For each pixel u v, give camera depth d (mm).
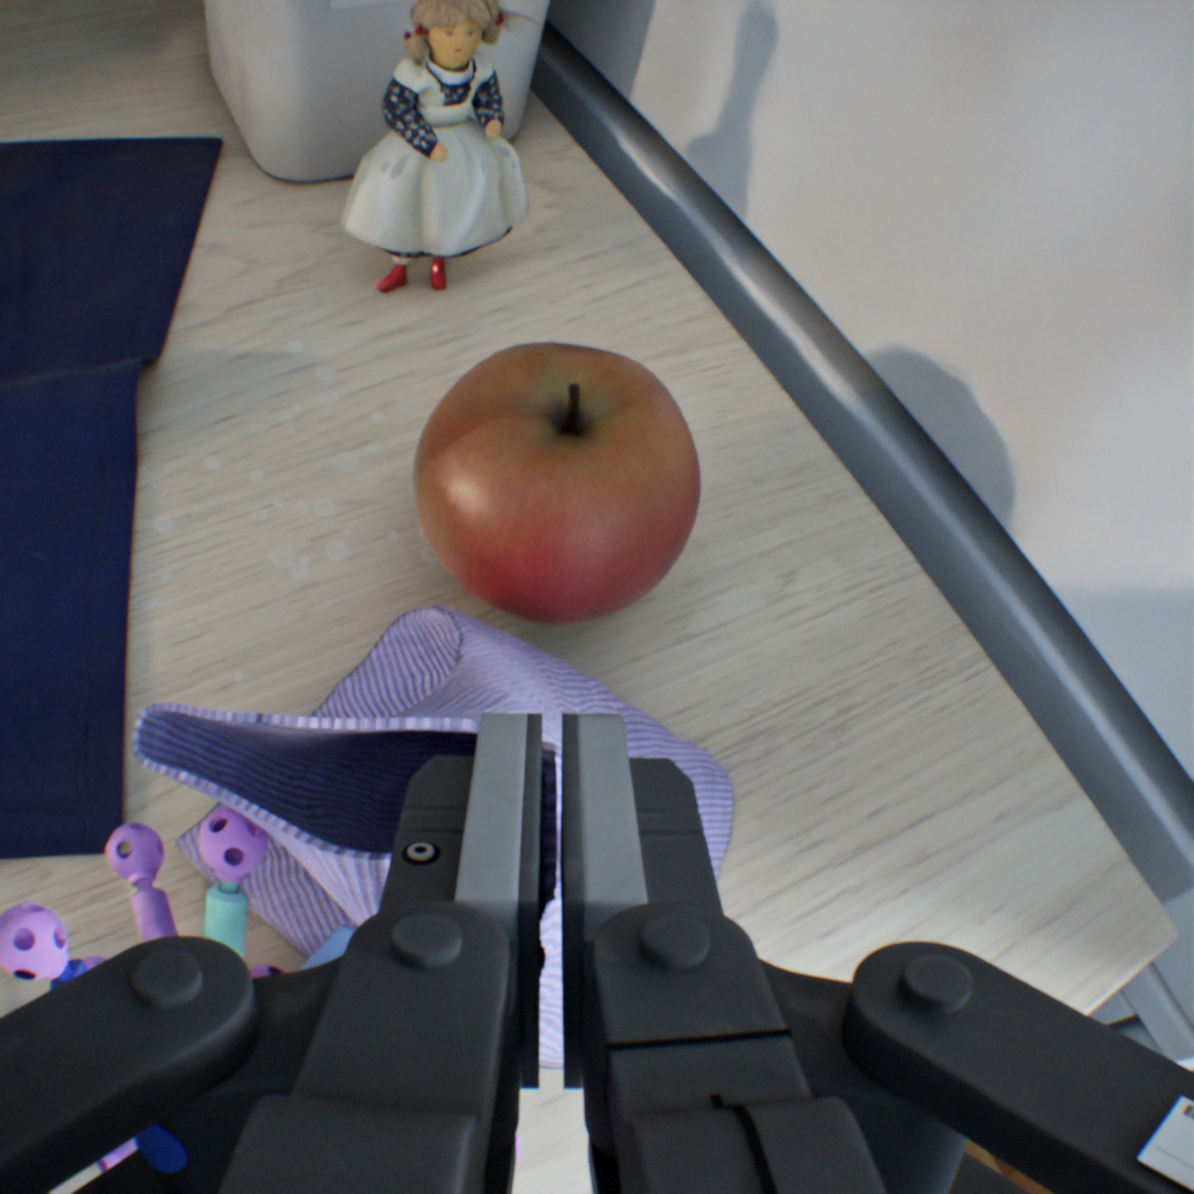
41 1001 62
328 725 127
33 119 349
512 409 220
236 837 147
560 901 113
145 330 296
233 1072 65
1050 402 265
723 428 318
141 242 317
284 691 243
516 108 365
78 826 212
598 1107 75
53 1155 52
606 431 223
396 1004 66
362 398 298
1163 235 216
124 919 205
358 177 292
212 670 242
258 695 241
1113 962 243
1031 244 252
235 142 357
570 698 233
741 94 330
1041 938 244
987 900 247
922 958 70
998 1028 65
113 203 326
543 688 213
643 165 397
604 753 103
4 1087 54
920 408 311
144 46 388
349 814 184
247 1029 65
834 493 312
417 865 90
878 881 245
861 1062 67
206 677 241
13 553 245
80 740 223
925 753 268
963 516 319
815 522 304
